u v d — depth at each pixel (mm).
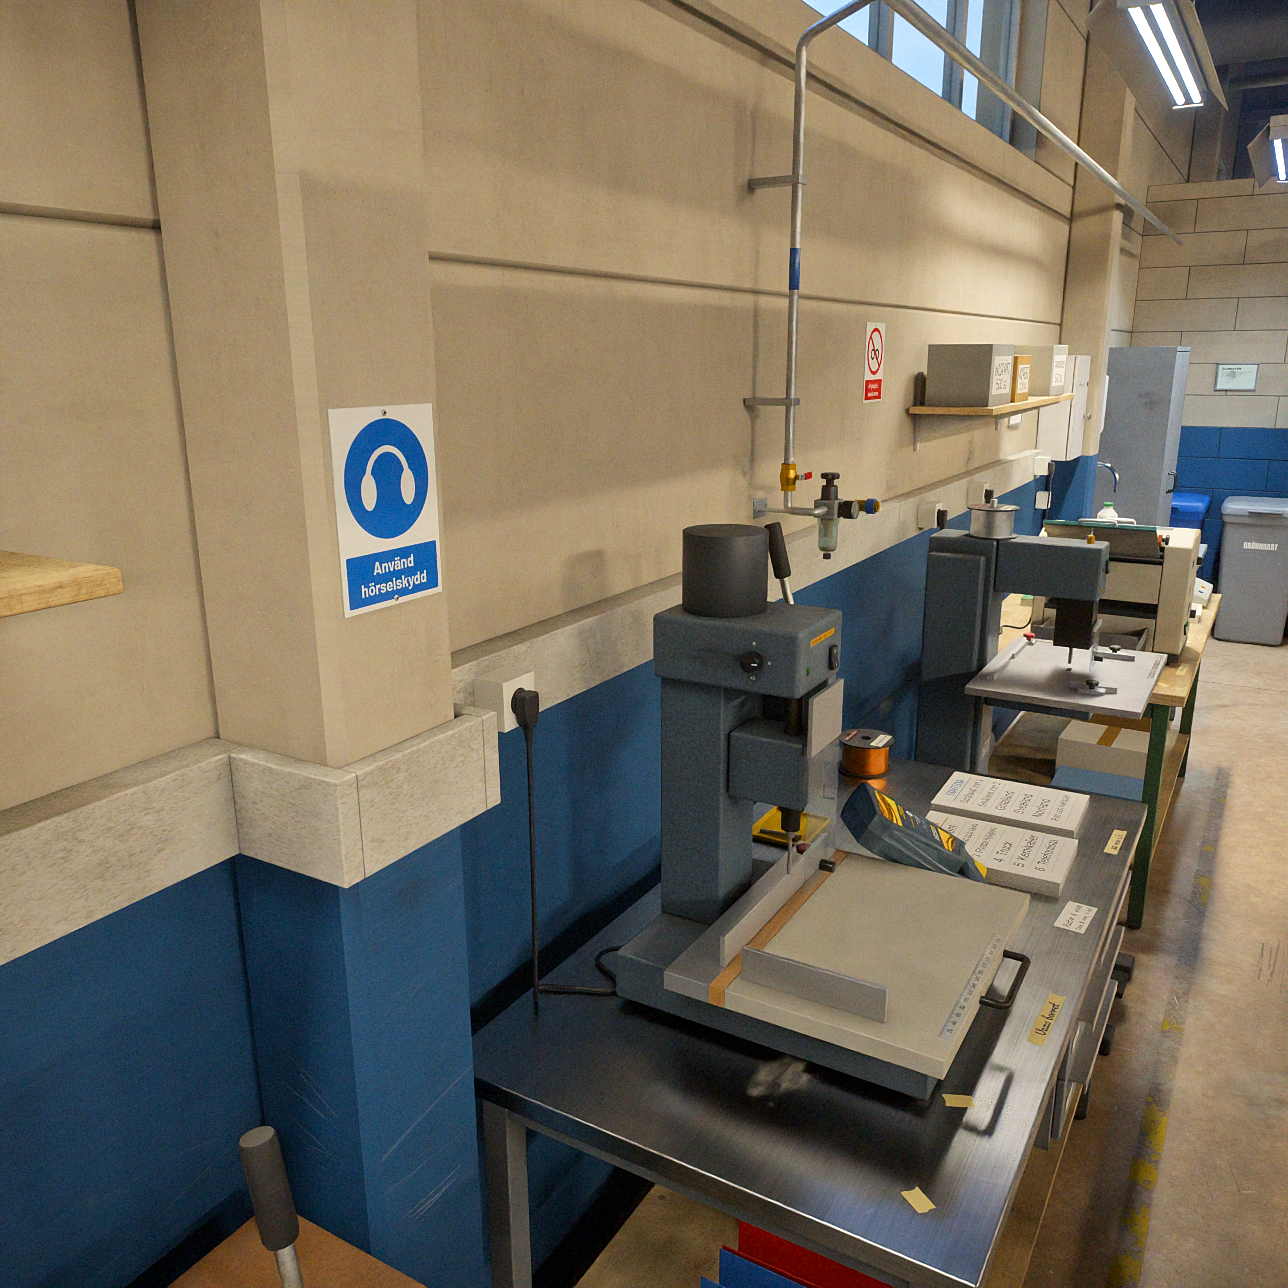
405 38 1072
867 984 1419
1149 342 7076
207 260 1050
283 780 1127
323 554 1075
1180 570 3356
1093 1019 2029
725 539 1549
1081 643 2784
